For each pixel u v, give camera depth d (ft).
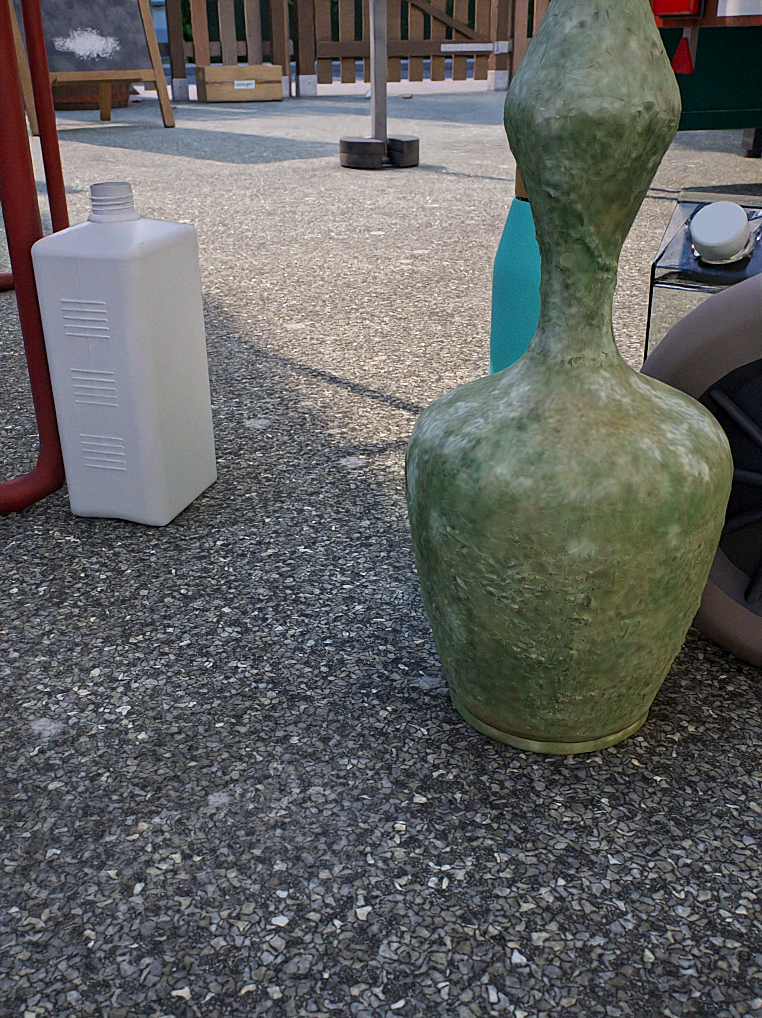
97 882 1.239
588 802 1.359
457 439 1.304
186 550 2.046
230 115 14.074
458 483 1.274
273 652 1.701
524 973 1.112
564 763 1.433
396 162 8.111
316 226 5.594
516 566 1.262
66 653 1.705
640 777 1.404
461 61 19.424
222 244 5.129
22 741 1.491
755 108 7.327
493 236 5.252
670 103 1.156
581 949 1.140
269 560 2.003
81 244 1.928
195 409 2.205
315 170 8.006
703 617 1.623
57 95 15.310
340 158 8.192
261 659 1.682
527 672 1.354
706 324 1.468
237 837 1.307
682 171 7.686
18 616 1.817
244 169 8.122
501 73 19.663
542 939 1.154
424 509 1.347
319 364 3.210
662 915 1.183
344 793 1.381
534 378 1.318
